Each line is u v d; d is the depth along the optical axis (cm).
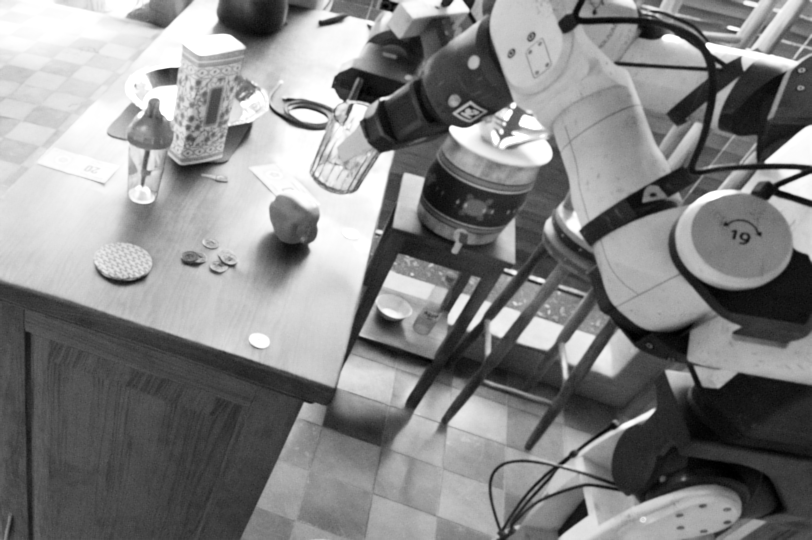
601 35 55.4
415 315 221.6
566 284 220.8
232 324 97.1
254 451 109.5
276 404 100.1
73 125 132.1
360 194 121.0
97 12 479.2
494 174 161.0
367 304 204.4
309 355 93.9
